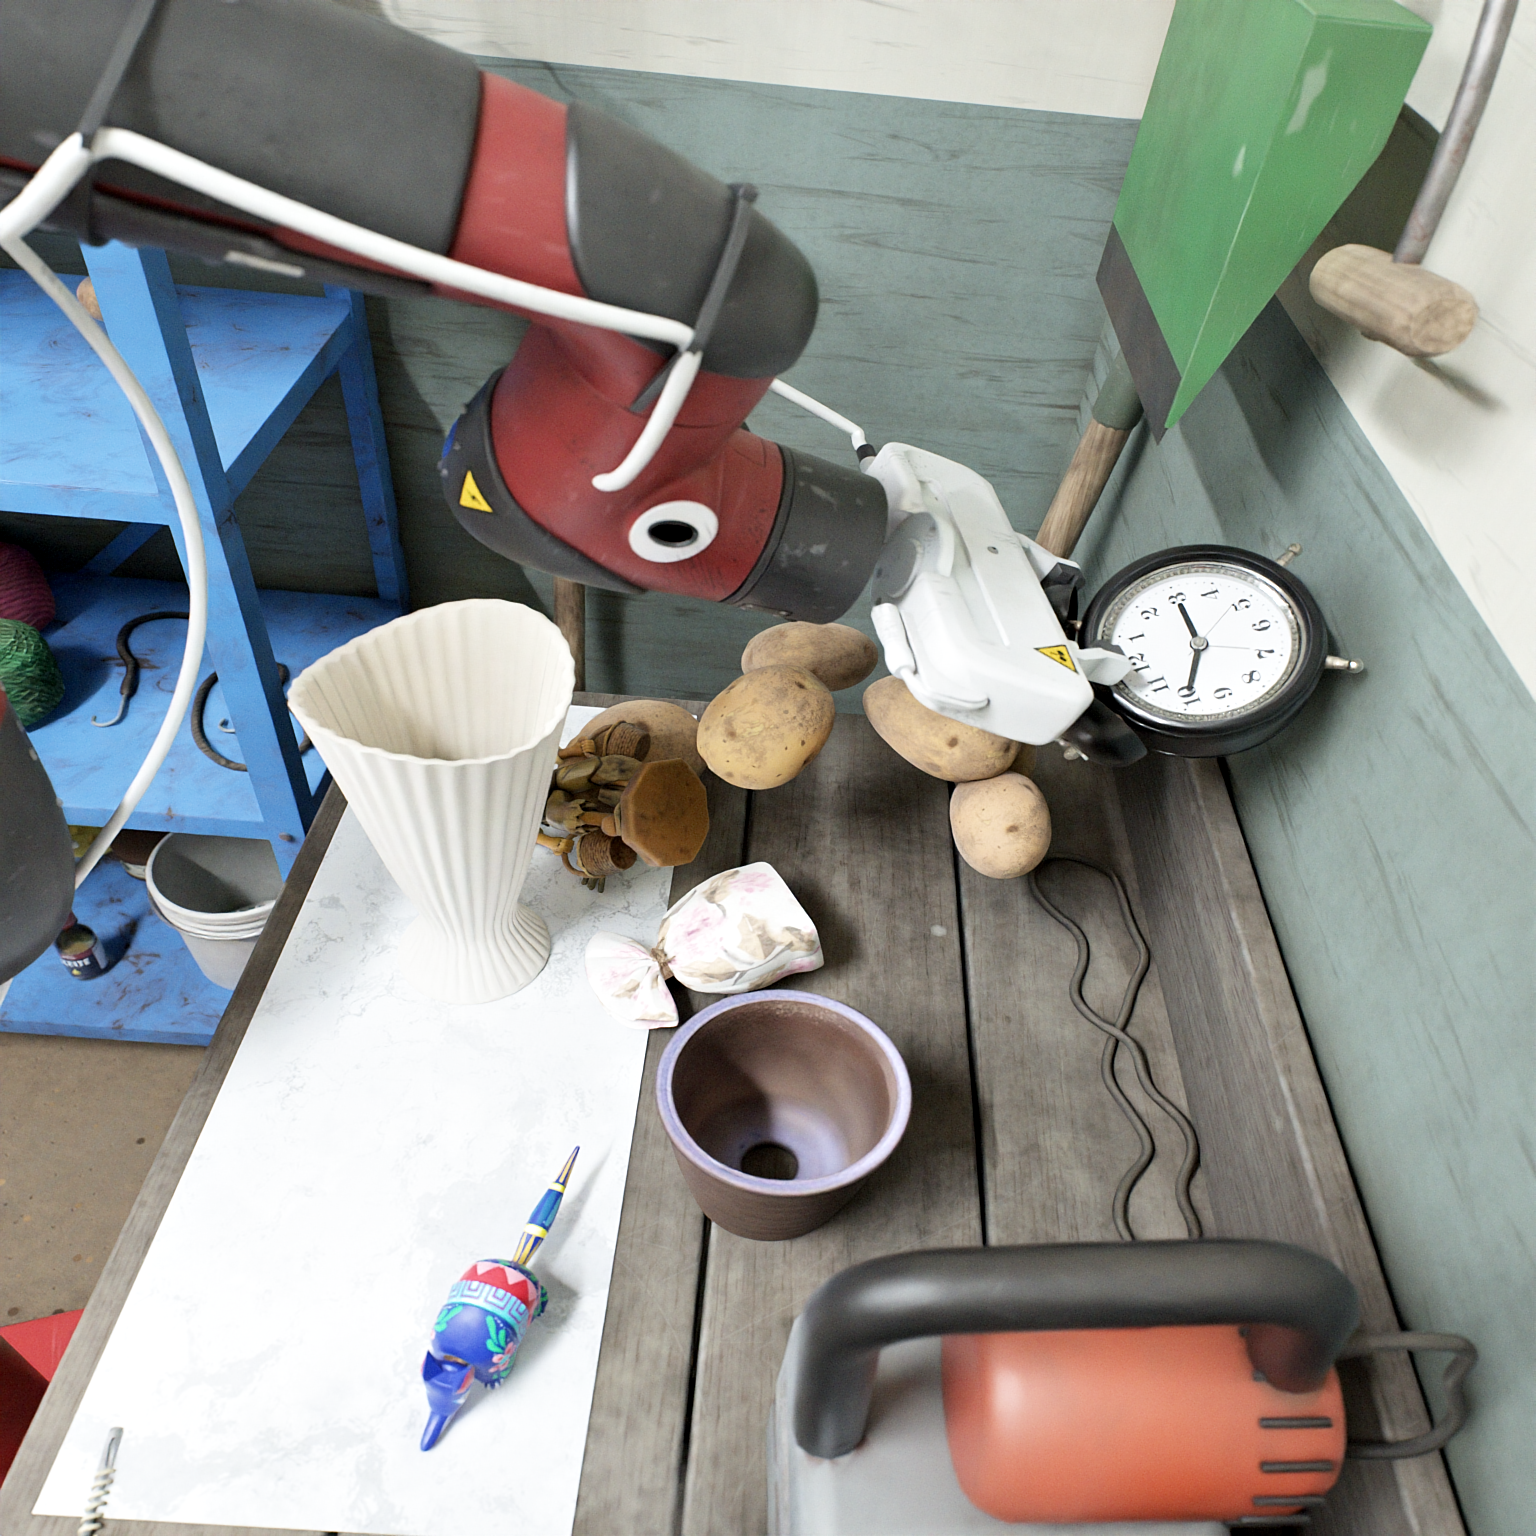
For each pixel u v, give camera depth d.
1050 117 1.095
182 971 1.574
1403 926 0.571
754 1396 0.590
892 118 1.100
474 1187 0.655
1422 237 0.493
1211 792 0.767
